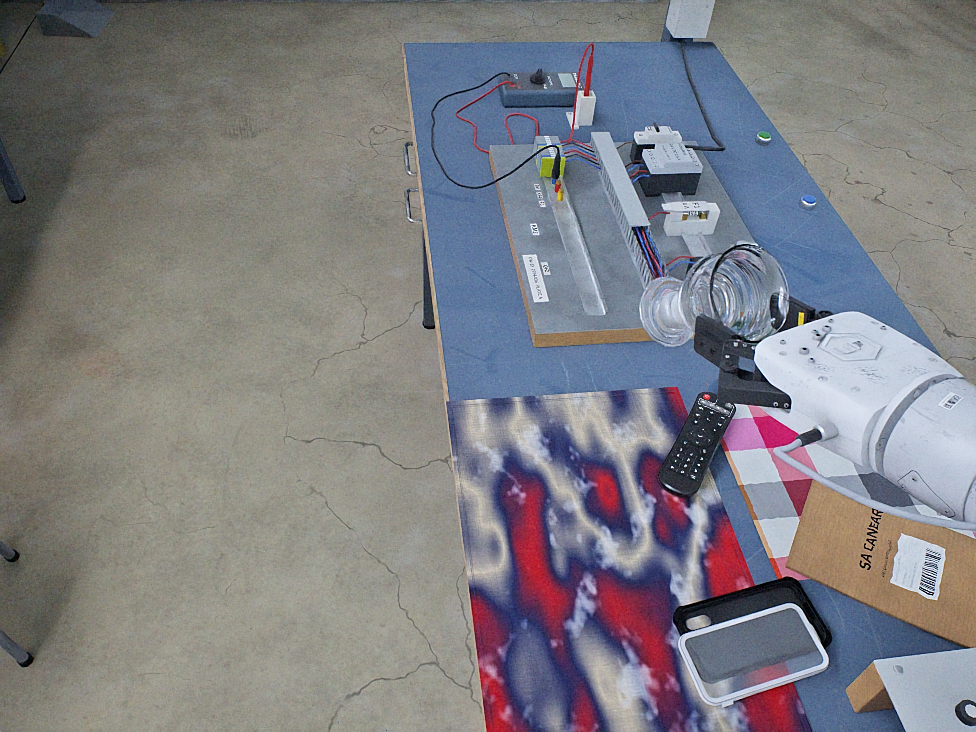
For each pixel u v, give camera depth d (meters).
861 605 0.879
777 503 0.968
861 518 0.954
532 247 1.246
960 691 0.740
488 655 0.816
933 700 0.733
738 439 1.034
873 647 0.846
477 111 1.592
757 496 0.973
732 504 0.964
